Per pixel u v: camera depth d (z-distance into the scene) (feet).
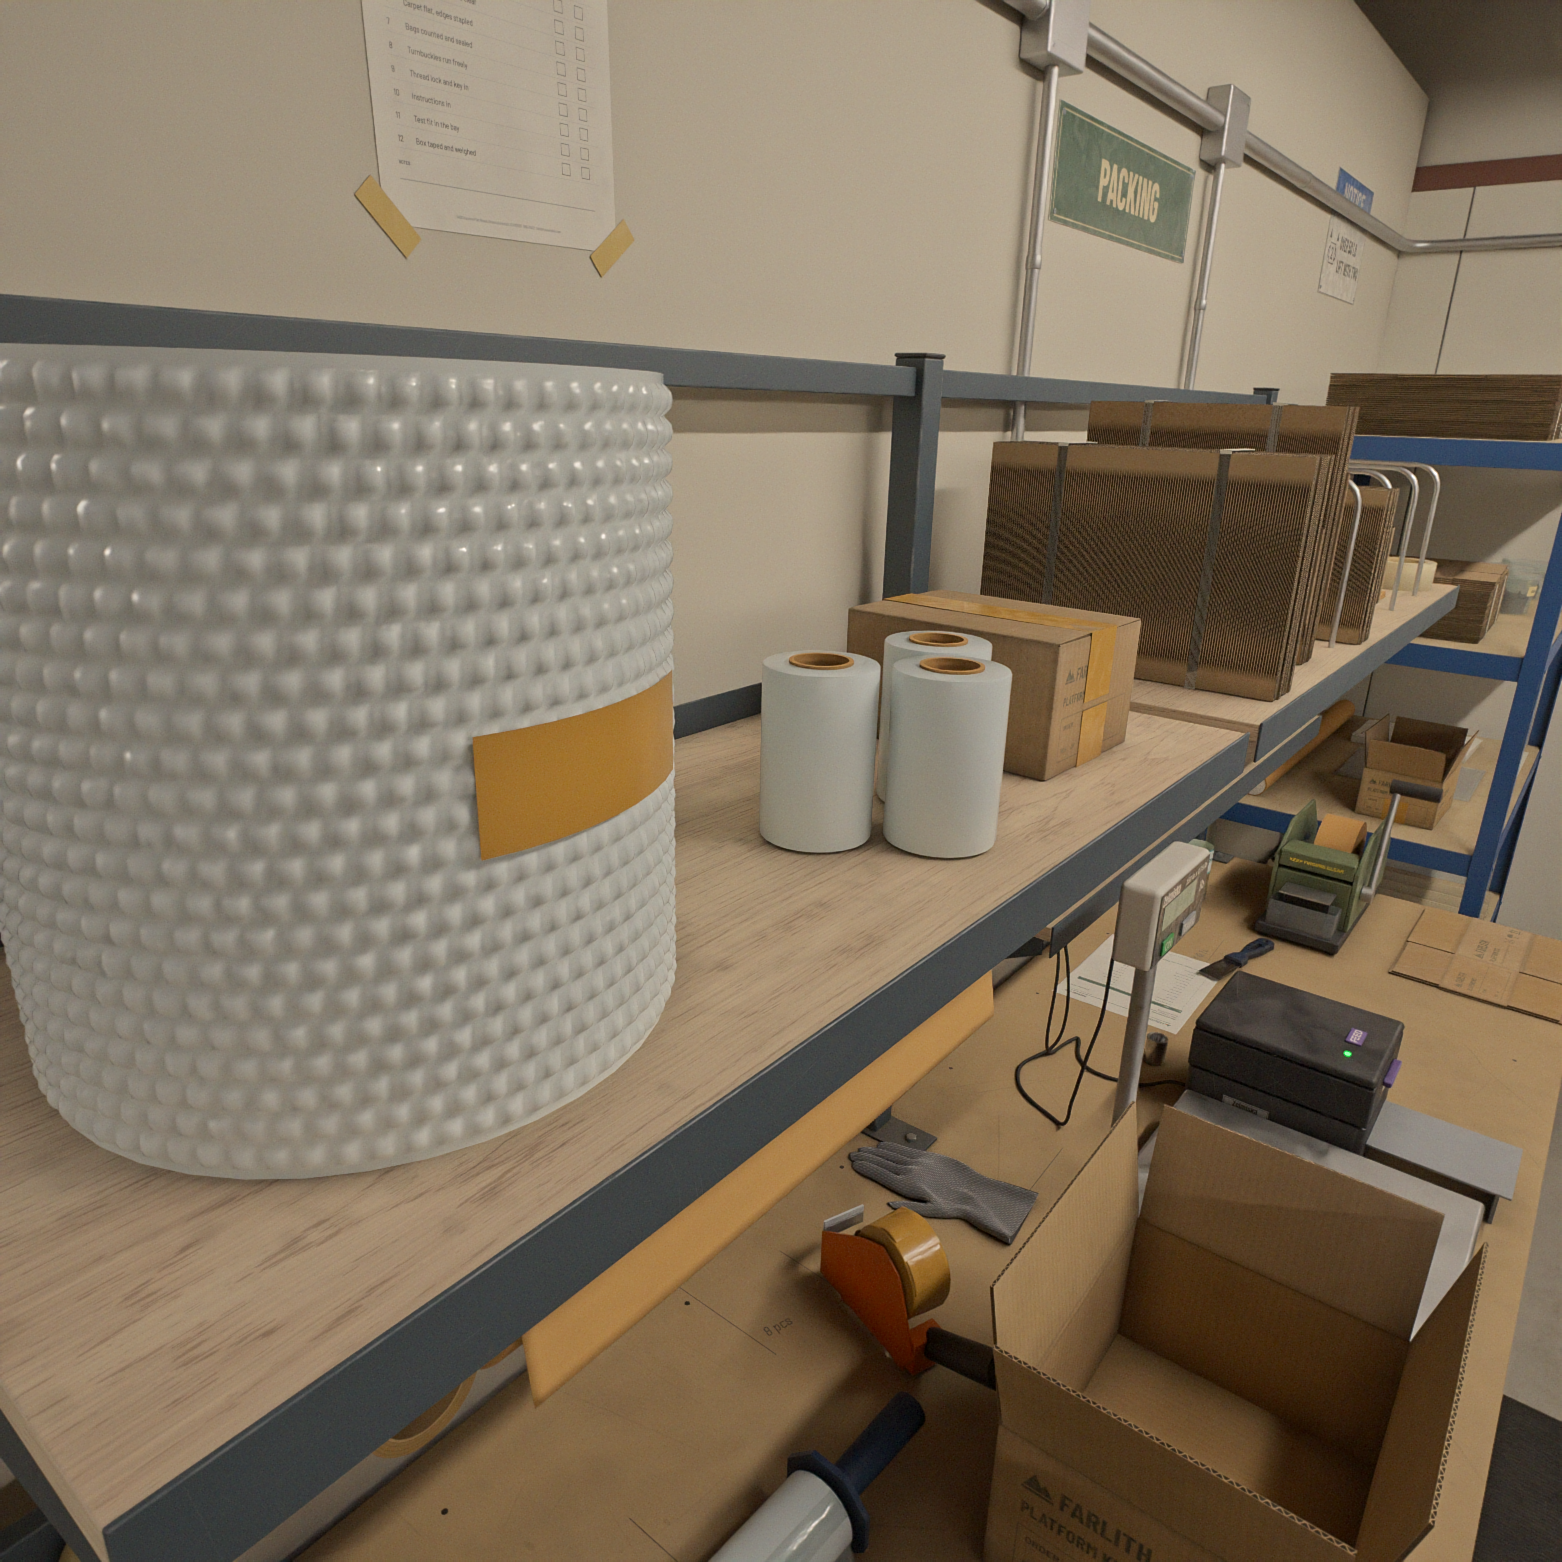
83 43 1.930
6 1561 2.227
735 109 3.176
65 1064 1.386
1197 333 6.221
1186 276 6.109
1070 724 2.971
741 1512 3.223
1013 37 4.221
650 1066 1.636
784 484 3.741
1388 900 7.459
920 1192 4.485
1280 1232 3.415
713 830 2.542
